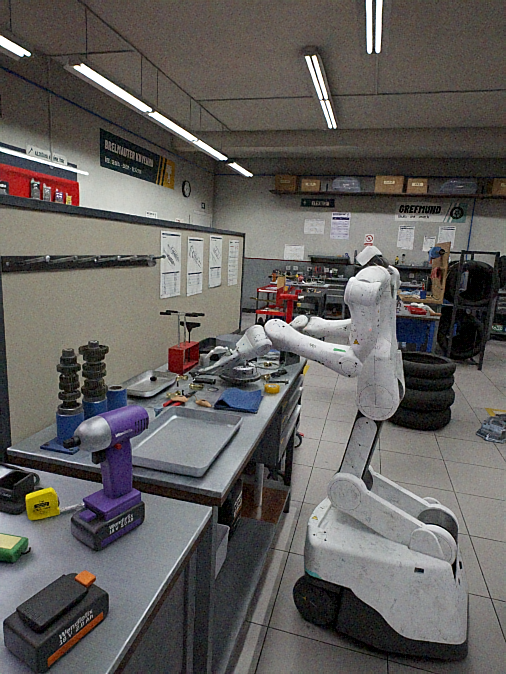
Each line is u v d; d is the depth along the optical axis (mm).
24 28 3973
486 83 4661
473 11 3317
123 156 6066
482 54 4006
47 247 1239
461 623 1555
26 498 852
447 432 3692
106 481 824
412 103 5394
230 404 1499
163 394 1618
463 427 3820
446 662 1596
